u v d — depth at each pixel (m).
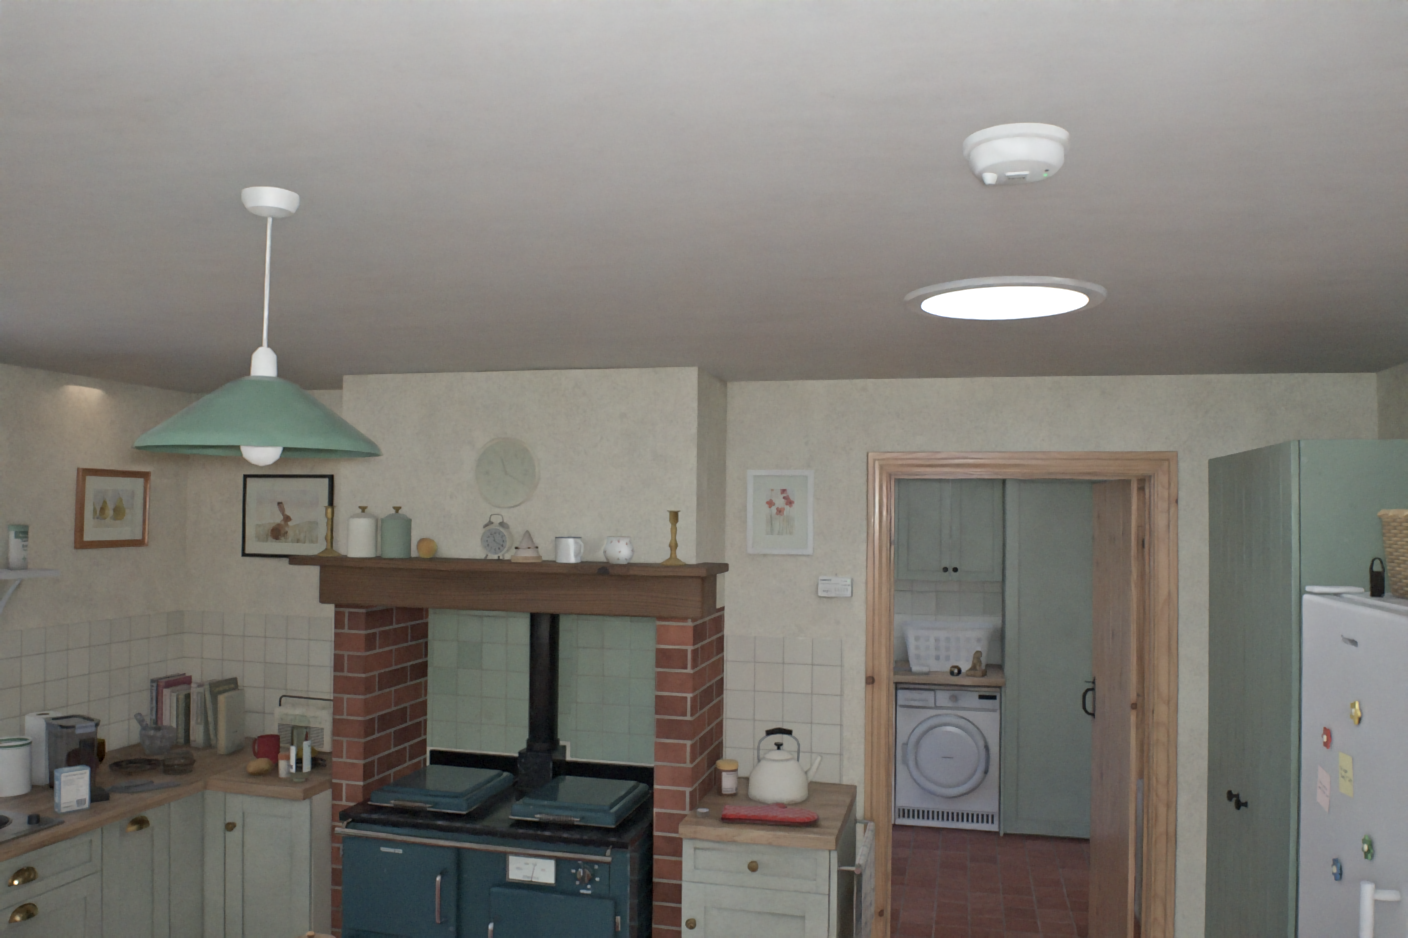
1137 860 4.338
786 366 3.430
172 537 4.306
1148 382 3.509
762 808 3.277
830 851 3.141
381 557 3.560
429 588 3.558
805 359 3.267
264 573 4.287
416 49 1.072
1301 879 2.196
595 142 1.350
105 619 3.950
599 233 1.800
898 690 6.237
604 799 3.408
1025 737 6.045
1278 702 2.628
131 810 3.257
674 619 3.391
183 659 4.353
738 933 3.183
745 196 1.578
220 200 1.609
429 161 1.427
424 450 3.650
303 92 1.184
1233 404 3.442
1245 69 1.083
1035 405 3.594
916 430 3.687
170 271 2.102
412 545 3.646
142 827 3.321
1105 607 4.144
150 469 4.185
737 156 1.399
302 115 1.255
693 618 3.340
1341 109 1.180
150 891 3.393
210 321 2.680
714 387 3.657
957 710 6.171
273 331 2.832
